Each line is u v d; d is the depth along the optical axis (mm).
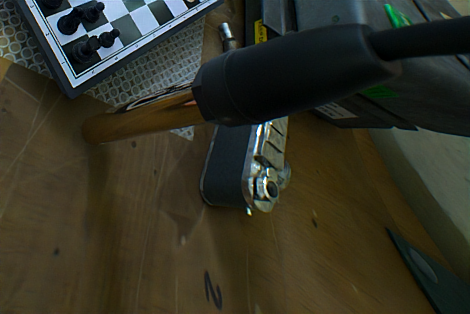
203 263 261
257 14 417
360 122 407
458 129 358
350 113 394
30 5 251
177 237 257
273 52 116
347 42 97
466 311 394
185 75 342
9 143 223
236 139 291
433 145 463
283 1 397
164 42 348
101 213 234
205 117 142
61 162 236
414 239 417
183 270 250
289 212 334
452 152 454
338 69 98
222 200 266
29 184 218
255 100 119
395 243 394
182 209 270
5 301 194
